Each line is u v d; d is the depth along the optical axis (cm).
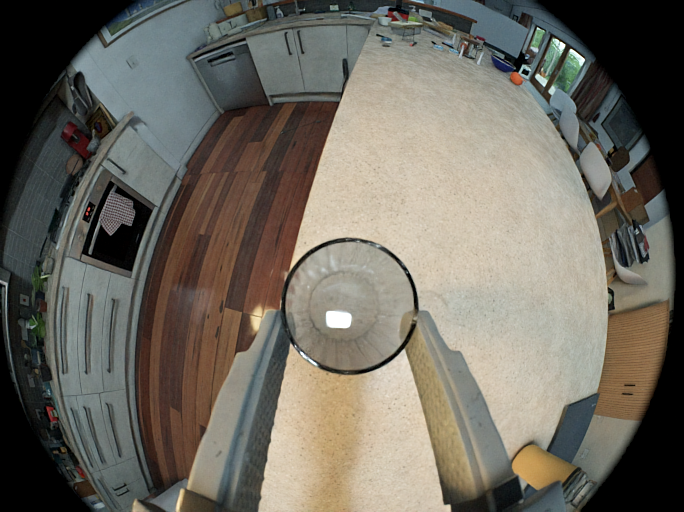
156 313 123.4
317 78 128.9
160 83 79.1
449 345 25.7
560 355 22.5
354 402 24.9
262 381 6.7
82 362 57.9
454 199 30.4
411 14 58.3
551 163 32.1
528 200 29.8
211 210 138.2
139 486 58.8
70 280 54.4
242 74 120.7
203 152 156.0
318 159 141.1
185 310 122.4
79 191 49.7
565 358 22.1
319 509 20.1
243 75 122.0
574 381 20.2
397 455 22.4
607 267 89.3
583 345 21.7
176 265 130.5
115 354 92.0
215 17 68.7
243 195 138.5
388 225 30.0
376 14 65.6
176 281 127.7
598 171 57.9
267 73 123.0
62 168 40.7
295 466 22.7
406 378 25.2
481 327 25.8
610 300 71.3
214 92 137.4
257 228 131.4
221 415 5.2
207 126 160.3
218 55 93.3
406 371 25.4
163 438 99.3
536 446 16.7
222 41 78.4
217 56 94.0
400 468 21.7
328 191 31.9
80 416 38.6
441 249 28.7
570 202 29.2
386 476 21.5
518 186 30.6
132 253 108.9
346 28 77.5
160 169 116.4
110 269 89.3
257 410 5.8
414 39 52.5
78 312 60.9
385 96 37.7
